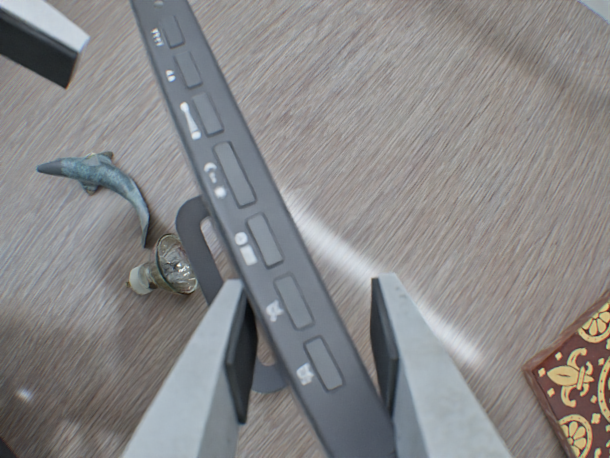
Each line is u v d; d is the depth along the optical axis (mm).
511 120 348
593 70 361
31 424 296
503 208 330
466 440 58
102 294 322
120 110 360
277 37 372
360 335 310
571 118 348
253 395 302
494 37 369
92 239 333
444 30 371
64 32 77
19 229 337
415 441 65
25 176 349
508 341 305
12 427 295
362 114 351
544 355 285
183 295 321
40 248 332
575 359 275
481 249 322
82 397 302
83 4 397
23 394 302
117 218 336
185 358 80
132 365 309
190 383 74
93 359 310
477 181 335
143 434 61
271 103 356
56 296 322
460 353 305
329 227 330
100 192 342
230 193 94
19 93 372
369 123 349
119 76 369
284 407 299
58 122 361
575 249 320
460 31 371
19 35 74
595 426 261
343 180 338
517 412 291
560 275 315
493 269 318
